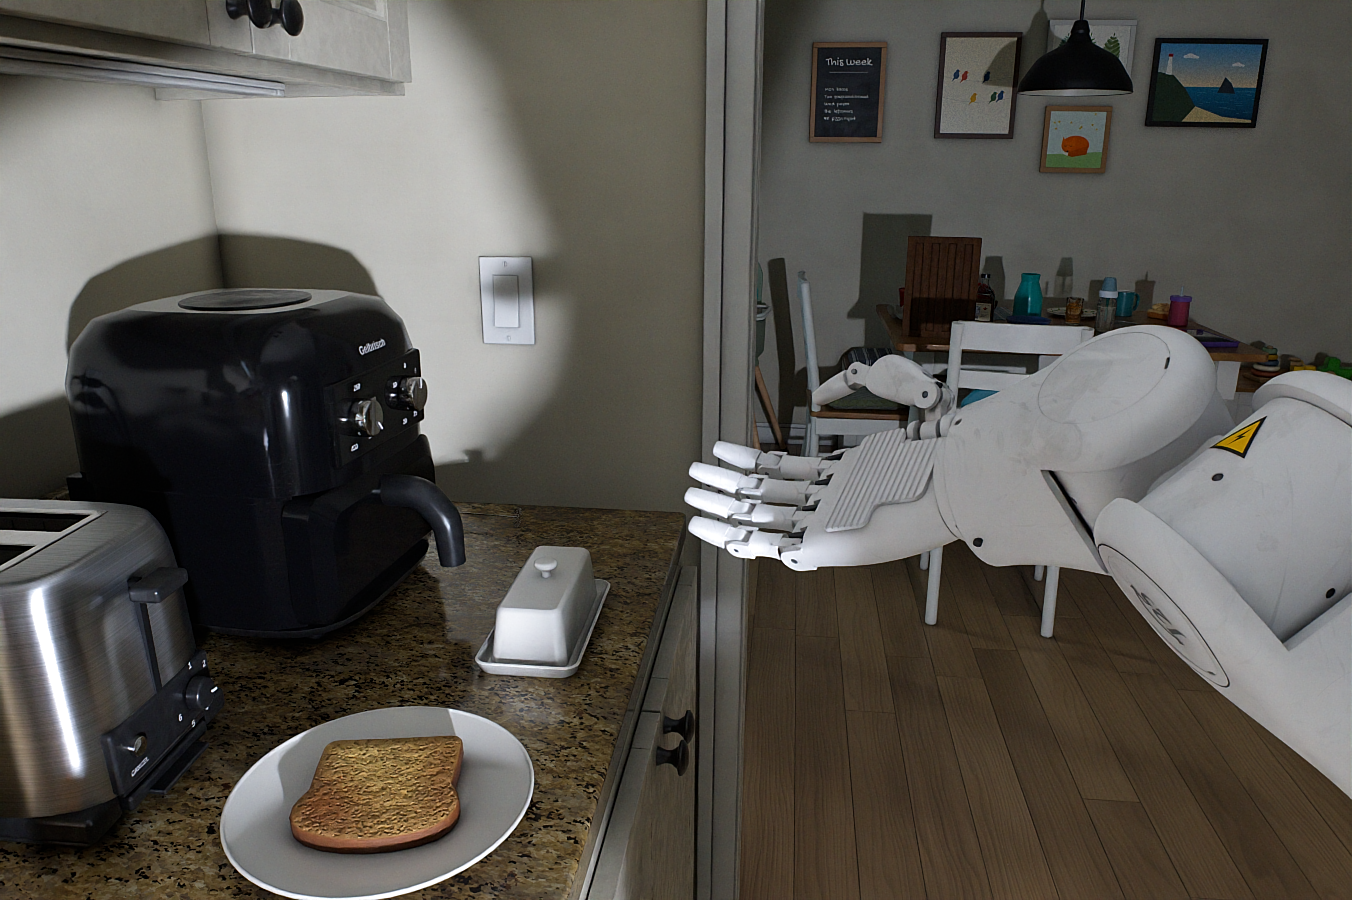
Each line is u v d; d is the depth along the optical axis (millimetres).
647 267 1202
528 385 1268
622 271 1208
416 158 1198
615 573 1038
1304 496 306
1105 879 1837
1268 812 2020
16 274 927
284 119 1204
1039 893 1803
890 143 4218
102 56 765
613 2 1115
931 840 1951
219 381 797
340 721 732
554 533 1148
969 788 2113
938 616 2916
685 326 1218
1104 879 1837
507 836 609
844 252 4383
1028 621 2882
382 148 1199
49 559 600
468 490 1325
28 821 598
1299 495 307
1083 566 420
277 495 823
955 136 4157
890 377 519
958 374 2638
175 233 1172
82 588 593
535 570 906
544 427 1283
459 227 1217
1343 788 319
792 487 548
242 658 857
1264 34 3898
